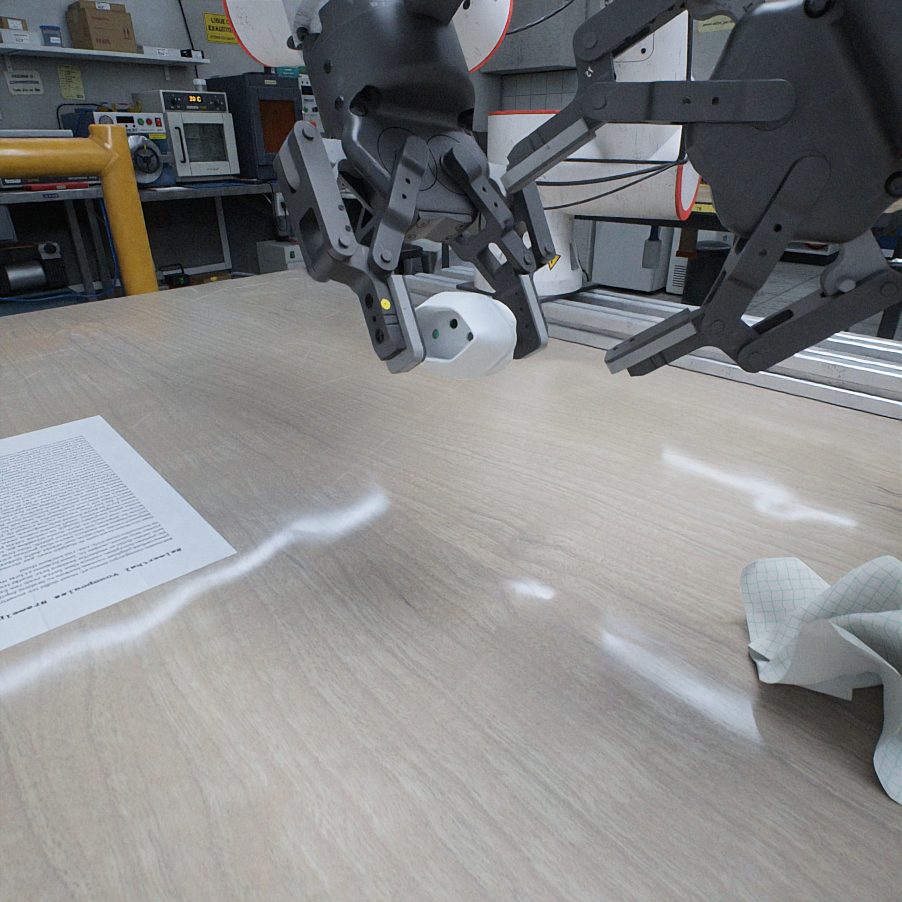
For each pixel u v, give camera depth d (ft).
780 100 0.676
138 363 2.421
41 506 1.481
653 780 0.841
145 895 0.719
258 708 0.953
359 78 0.906
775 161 0.722
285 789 0.834
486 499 1.495
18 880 0.735
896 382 1.854
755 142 0.721
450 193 0.989
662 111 0.719
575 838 0.773
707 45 13.927
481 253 1.082
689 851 0.758
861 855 0.752
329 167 0.861
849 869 0.738
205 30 11.691
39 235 10.740
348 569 1.257
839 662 0.914
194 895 0.719
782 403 2.008
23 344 2.659
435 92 0.951
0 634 1.099
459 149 0.984
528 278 1.045
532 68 16.015
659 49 2.109
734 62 0.698
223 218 12.929
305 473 1.618
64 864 0.750
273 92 11.258
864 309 0.750
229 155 11.351
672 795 0.822
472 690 0.981
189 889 0.724
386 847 0.765
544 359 2.422
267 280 3.805
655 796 0.821
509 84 17.439
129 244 5.256
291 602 1.170
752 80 0.677
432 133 0.999
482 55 1.435
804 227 0.739
